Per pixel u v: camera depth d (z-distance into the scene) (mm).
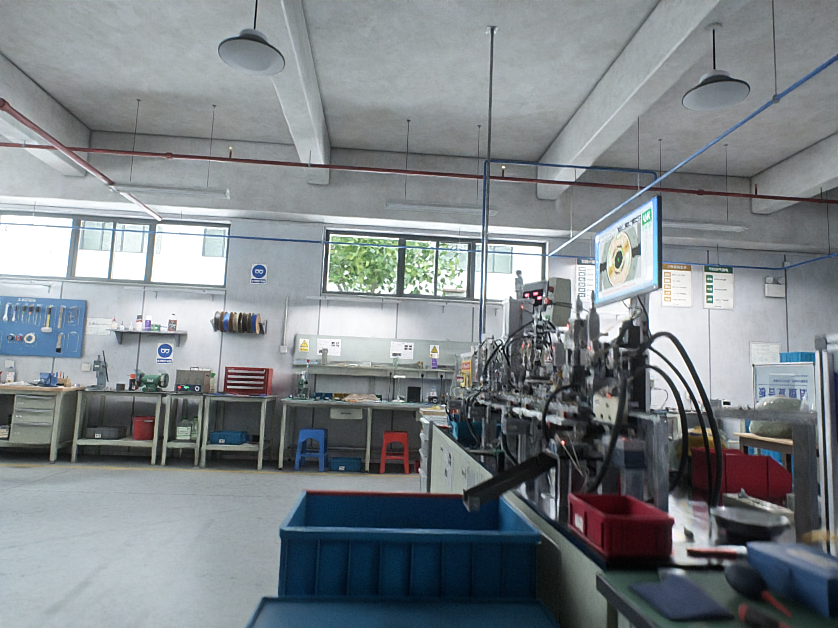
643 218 1957
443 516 1667
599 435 1621
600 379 1644
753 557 934
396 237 7370
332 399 6495
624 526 1032
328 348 6981
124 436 6424
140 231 6800
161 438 6488
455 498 1676
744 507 1477
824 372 1031
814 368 4202
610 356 1539
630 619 815
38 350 6722
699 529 1259
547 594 1325
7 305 6721
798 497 1103
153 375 6398
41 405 6023
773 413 1157
